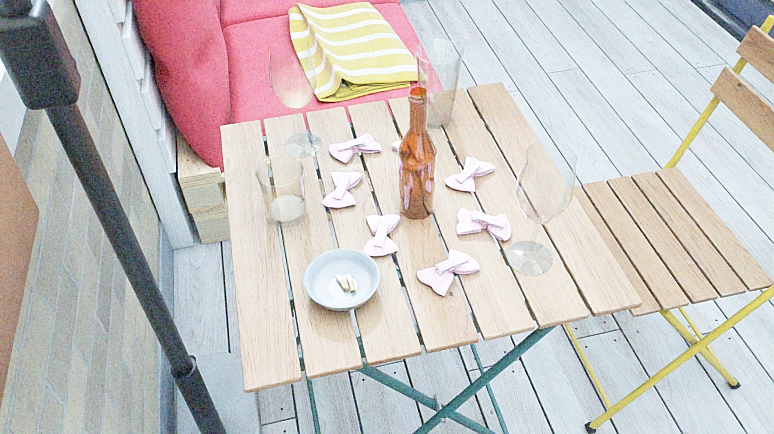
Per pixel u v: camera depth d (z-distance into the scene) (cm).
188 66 156.9
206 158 176.6
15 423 78.3
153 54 160.6
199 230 192.6
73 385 98.9
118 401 119.2
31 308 88.9
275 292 94.7
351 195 107.3
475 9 296.4
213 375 158.6
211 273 189.1
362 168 113.6
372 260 94.5
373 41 191.8
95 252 121.8
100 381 111.4
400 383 111.0
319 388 162.3
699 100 244.5
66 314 101.4
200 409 133.7
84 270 113.7
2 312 53.4
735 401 157.8
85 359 106.1
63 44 76.1
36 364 87.2
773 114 122.7
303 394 161.2
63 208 108.9
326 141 119.0
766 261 188.7
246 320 91.3
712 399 158.3
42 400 87.0
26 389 82.9
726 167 217.6
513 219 104.1
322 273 95.6
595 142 228.1
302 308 92.6
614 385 161.4
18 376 81.4
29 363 85.2
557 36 278.6
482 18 290.5
